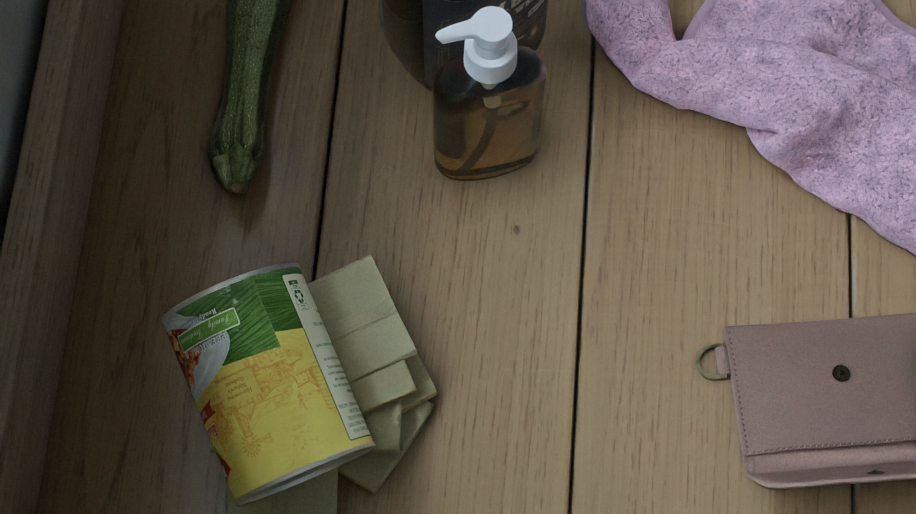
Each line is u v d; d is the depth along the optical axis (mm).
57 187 922
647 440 944
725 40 995
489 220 995
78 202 970
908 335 961
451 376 959
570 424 949
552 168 1007
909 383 948
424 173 1006
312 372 850
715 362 961
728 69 984
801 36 1010
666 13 1016
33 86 926
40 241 896
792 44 1008
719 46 989
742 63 983
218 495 933
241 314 846
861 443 935
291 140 1014
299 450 835
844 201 984
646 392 955
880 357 953
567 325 970
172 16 1046
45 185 904
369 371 919
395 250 987
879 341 958
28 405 896
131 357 963
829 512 929
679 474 937
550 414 950
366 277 927
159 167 1007
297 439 836
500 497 932
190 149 1012
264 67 1008
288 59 1034
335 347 920
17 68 933
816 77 972
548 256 986
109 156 1010
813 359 953
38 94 924
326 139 1015
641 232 991
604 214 996
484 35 864
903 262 984
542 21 995
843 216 995
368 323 924
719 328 969
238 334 844
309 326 861
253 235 991
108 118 1019
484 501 932
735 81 983
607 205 998
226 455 851
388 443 914
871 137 982
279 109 1022
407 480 936
